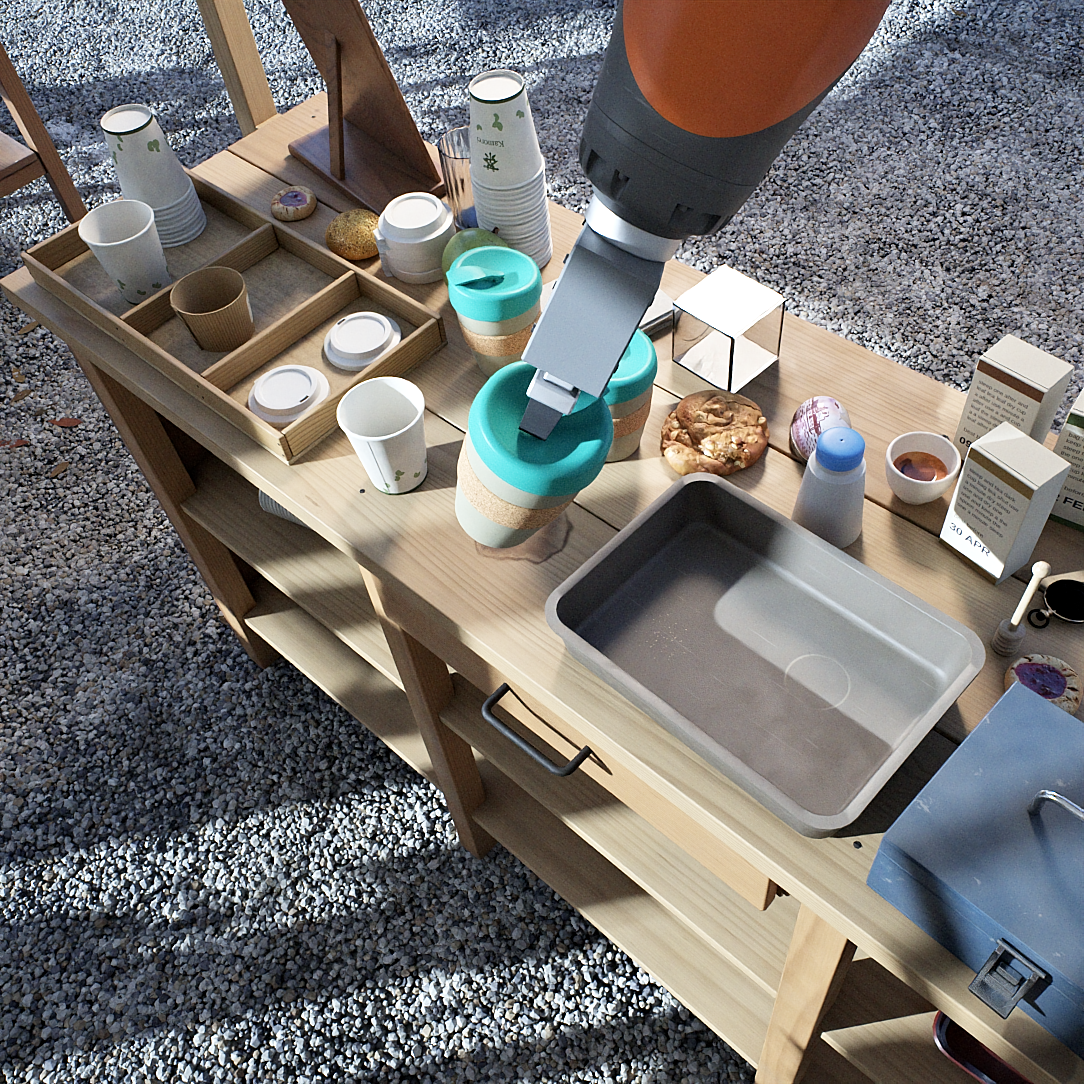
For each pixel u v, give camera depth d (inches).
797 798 32.25
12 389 97.96
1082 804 28.18
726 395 41.29
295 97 124.62
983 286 95.18
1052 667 33.71
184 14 138.45
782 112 21.57
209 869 68.68
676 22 20.58
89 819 71.35
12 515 88.42
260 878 67.75
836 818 29.67
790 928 45.57
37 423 95.13
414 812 69.79
